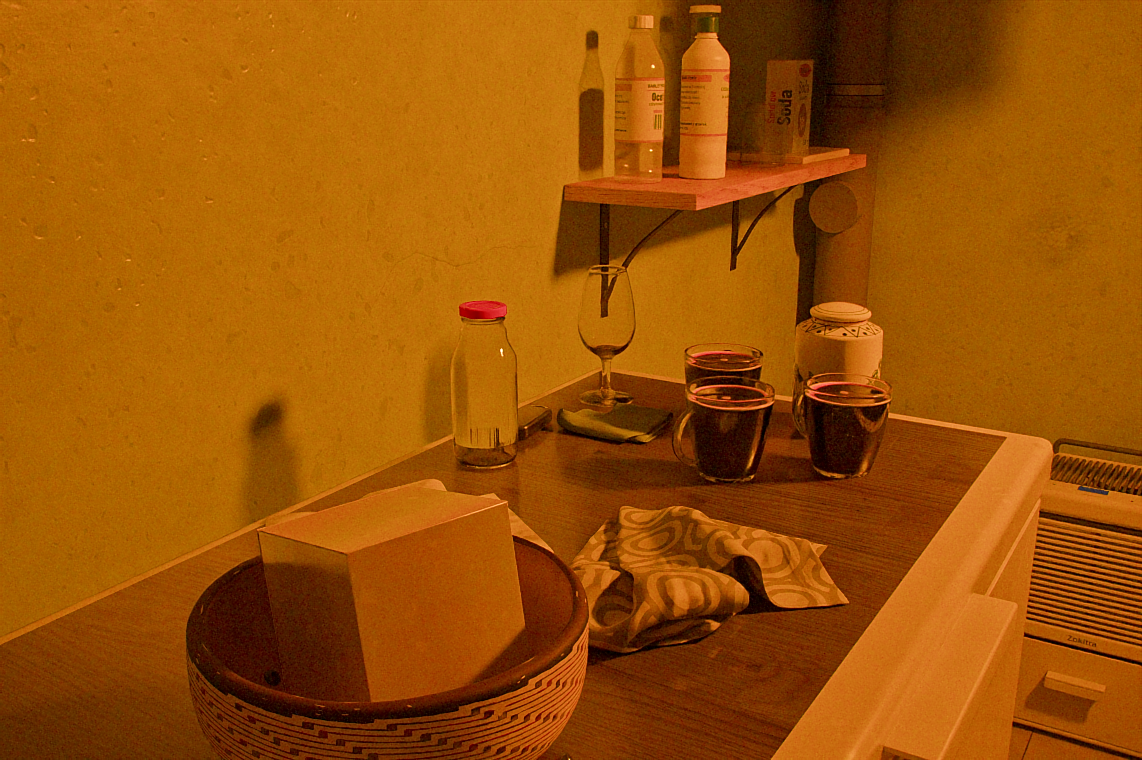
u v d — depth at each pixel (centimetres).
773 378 232.6
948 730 70.2
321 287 114.9
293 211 110.0
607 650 75.7
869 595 83.5
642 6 162.9
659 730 66.8
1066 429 224.0
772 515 98.1
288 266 110.5
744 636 77.6
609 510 99.1
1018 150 216.4
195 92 98.0
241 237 104.9
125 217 93.8
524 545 69.6
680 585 76.5
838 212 221.1
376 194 120.0
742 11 192.7
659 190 145.0
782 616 80.4
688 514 88.3
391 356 126.1
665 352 186.6
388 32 117.8
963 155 221.9
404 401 129.3
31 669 73.2
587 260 160.2
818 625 79.1
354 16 113.2
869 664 74.2
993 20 213.3
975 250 225.0
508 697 54.4
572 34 148.1
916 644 77.0
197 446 104.1
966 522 96.9
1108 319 215.2
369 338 122.4
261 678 66.3
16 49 83.6
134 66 92.4
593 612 77.2
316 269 113.9
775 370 232.9
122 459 97.1
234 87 101.6
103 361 94.0
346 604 56.8
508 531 62.4
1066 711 208.6
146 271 96.4
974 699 74.8
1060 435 224.9
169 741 65.6
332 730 52.1
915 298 233.6
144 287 96.5
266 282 108.4
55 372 90.4
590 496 102.2
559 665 57.2
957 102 220.2
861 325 115.8
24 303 87.2
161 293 98.1
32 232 86.9
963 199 223.9
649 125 149.5
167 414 100.6
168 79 95.4
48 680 71.9
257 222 106.3
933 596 83.6
